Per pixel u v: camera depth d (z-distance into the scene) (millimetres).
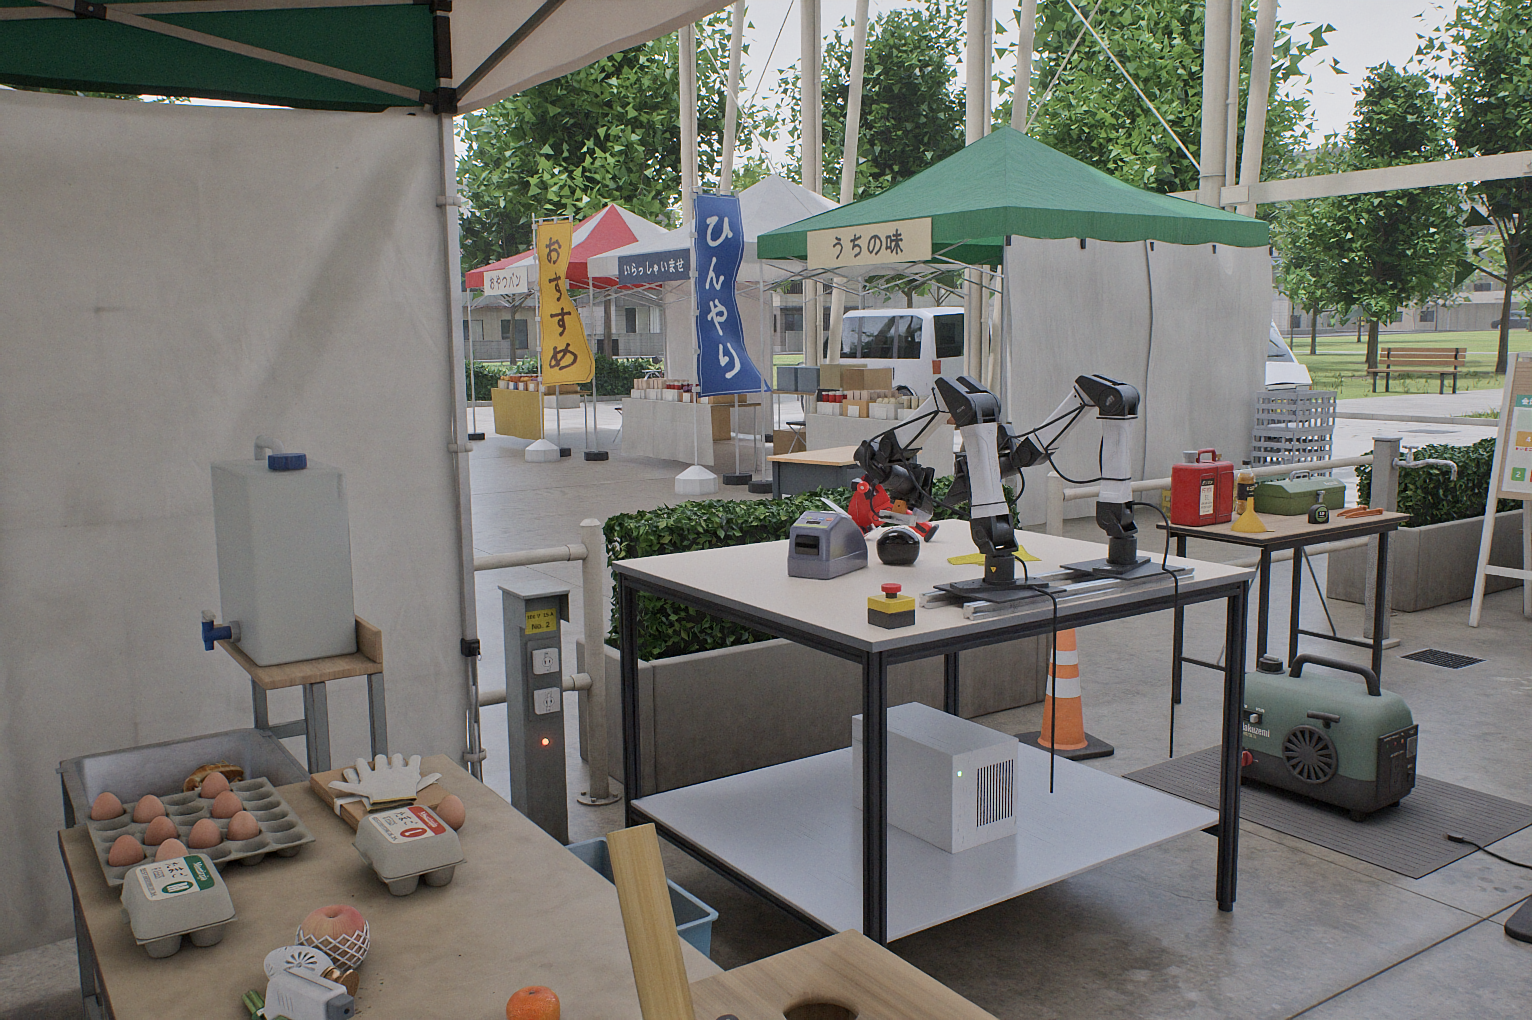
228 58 2792
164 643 2863
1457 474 6590
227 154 2828
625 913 572
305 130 2907
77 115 2660
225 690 2943
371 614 3126
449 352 3130
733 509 4251
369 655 2316
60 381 2697
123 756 2508
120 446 2783
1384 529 4808
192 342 2848
